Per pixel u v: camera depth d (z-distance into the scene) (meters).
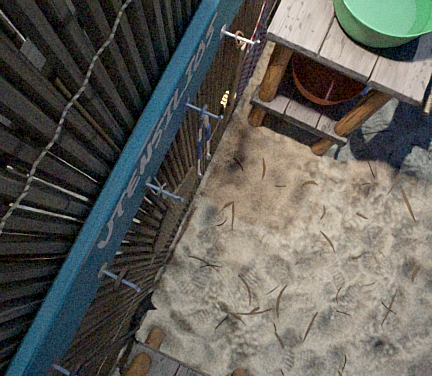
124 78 0.373
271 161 1.744
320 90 1.488
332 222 1.706
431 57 1.007
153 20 0.385
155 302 1.605
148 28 0.400
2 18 0.573
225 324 1.603
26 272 0.354
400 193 1.753
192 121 0.859
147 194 0.722
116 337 1.248
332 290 1.653
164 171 0.801
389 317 1.645
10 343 0.399
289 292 1.641
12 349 0.403
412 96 0.983
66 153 0.331
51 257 1.184
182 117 0.586
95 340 0.878
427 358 1.625
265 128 1.775
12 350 0.404
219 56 0.798
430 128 1.816
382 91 1.057
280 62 1.166
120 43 0.344
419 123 1.819
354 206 1.728
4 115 0.237
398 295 1.664
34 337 0.403
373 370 1.606
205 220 1.682
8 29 0.594
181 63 0.469
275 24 0.999
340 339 1.621
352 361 1.607
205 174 1.714
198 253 1.652
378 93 1.094
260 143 1.755
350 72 1.002
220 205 1.697
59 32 0.251
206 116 0.609
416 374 1.609
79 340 0.710
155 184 0.751
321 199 1.723
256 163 1.738
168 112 0.488
